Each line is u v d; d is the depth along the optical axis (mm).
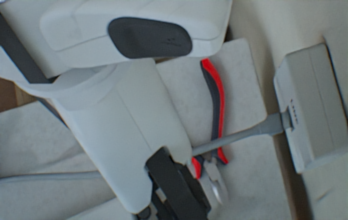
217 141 479
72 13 219
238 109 652
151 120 293
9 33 220
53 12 219
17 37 221
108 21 224
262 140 643
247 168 637
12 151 648
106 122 274
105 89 268
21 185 640
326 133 437
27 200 636
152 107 289
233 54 666
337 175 505
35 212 633
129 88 274
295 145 482
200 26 220
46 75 246
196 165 628
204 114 652
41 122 655
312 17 481
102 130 276
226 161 629
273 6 621
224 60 664
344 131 437
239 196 631
